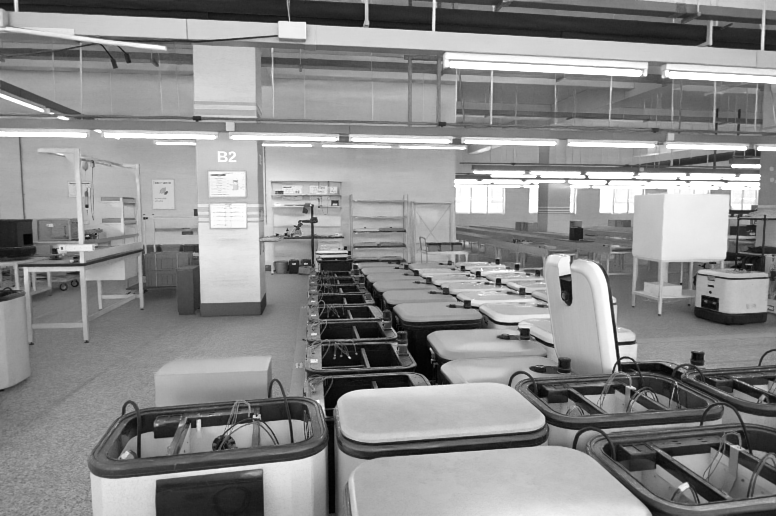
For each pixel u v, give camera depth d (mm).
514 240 10543
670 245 6277
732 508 1066
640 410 1761
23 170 10056
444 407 1546
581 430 1394
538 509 1018
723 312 5829
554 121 15283
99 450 1338
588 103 13386
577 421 1530
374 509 1021
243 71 6135
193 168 10535
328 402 2429
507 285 5151
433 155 11261
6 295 3740
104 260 5456
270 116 10675
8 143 9974
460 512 1009
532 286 4824
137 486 1264
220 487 1292
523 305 3827
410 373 2497
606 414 1579
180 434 1456
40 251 10232
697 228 6305
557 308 2442
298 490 1362
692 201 6265
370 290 5990
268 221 10854
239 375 1980
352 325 3605
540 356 2648
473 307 4103
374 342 3066
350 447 1369
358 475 1154
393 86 11001
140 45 2526
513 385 2116
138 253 6616
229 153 6192
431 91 11133
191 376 1953
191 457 1294
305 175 10886
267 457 1330
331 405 2433
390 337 3189
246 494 1302
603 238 12151
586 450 1345
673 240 6276
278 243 10925
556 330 2515
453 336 2919
